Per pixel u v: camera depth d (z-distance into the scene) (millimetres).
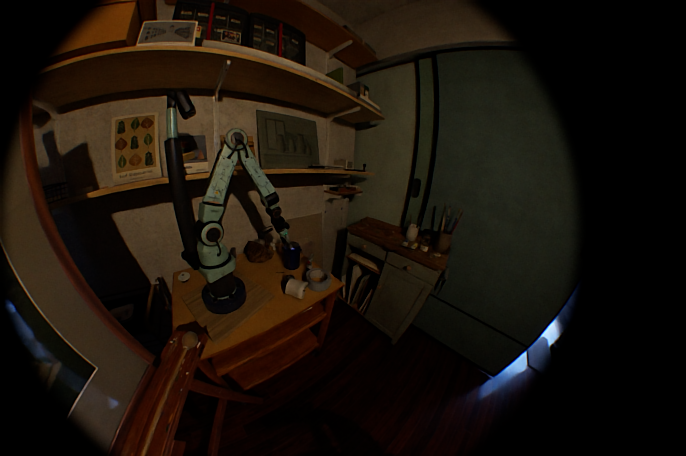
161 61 277
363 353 913
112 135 379
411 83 724
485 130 445
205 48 294
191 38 264
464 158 598
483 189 544
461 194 663
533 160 257
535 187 277
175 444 104
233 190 805
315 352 917
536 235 296
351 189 1152
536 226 295
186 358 275
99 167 397
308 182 1076
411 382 633
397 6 422
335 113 912
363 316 1233
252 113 713
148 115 449
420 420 389
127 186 355
